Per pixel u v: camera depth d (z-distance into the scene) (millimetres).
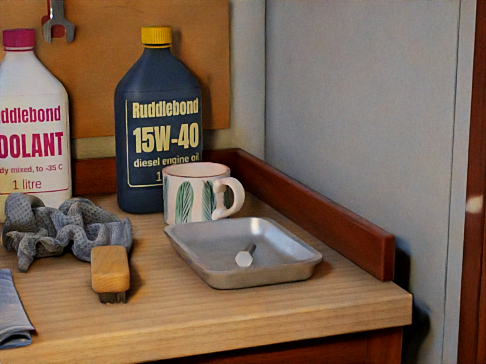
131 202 1277
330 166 1259
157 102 1255
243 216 1275
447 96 976
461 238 973
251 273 996
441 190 1002
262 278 1003
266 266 994
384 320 982
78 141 1381
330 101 1243
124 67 1365
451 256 994
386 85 1097
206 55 1401
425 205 1035
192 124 1287
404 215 1081
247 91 1450
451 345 1007
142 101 1247
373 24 1115
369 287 1008
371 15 1118
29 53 1221
